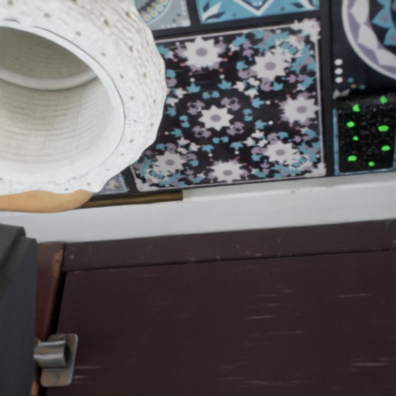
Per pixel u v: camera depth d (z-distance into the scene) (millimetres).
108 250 388
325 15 270
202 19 273
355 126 305
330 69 292
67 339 353
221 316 347
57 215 379
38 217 381
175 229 385
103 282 372
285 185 358
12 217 382
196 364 334
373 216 369
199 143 329
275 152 332
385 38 276
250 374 326
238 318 345
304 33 276
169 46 284
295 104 307
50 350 339
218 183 352
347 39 278
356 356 322
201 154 335
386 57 284
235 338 339
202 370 332
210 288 358
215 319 347
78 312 364
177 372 333
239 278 359
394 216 368
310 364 324
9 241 93
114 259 384
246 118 315
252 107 309
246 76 295
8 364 93
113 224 383
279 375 323
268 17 272
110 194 365
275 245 370
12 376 96
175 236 386
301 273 354
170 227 384
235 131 322
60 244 394
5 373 92
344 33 275
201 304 353
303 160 336
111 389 334
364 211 365
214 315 348
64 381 339
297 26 274
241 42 281
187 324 348
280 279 354
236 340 338
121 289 367
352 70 290
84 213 376
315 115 312
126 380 336
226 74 295
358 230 367
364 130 307
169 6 268
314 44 280
